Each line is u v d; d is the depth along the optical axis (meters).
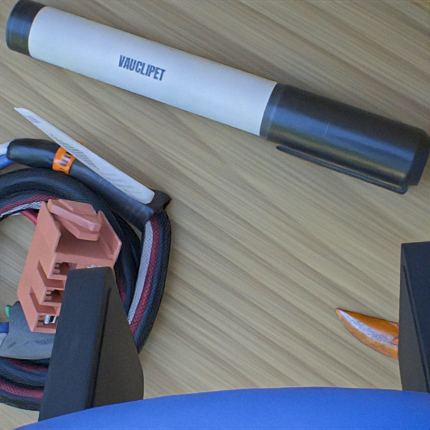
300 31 0.264
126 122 0.274
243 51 0.267
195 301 0.270
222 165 0.268
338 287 0.263
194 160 0.270
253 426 0.052
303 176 0.264
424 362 0.072
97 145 0.275
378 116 0.247
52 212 0.242
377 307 0.261
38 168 0.268
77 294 0.082
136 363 0.093
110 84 0.274
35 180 0.265
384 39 0.260
